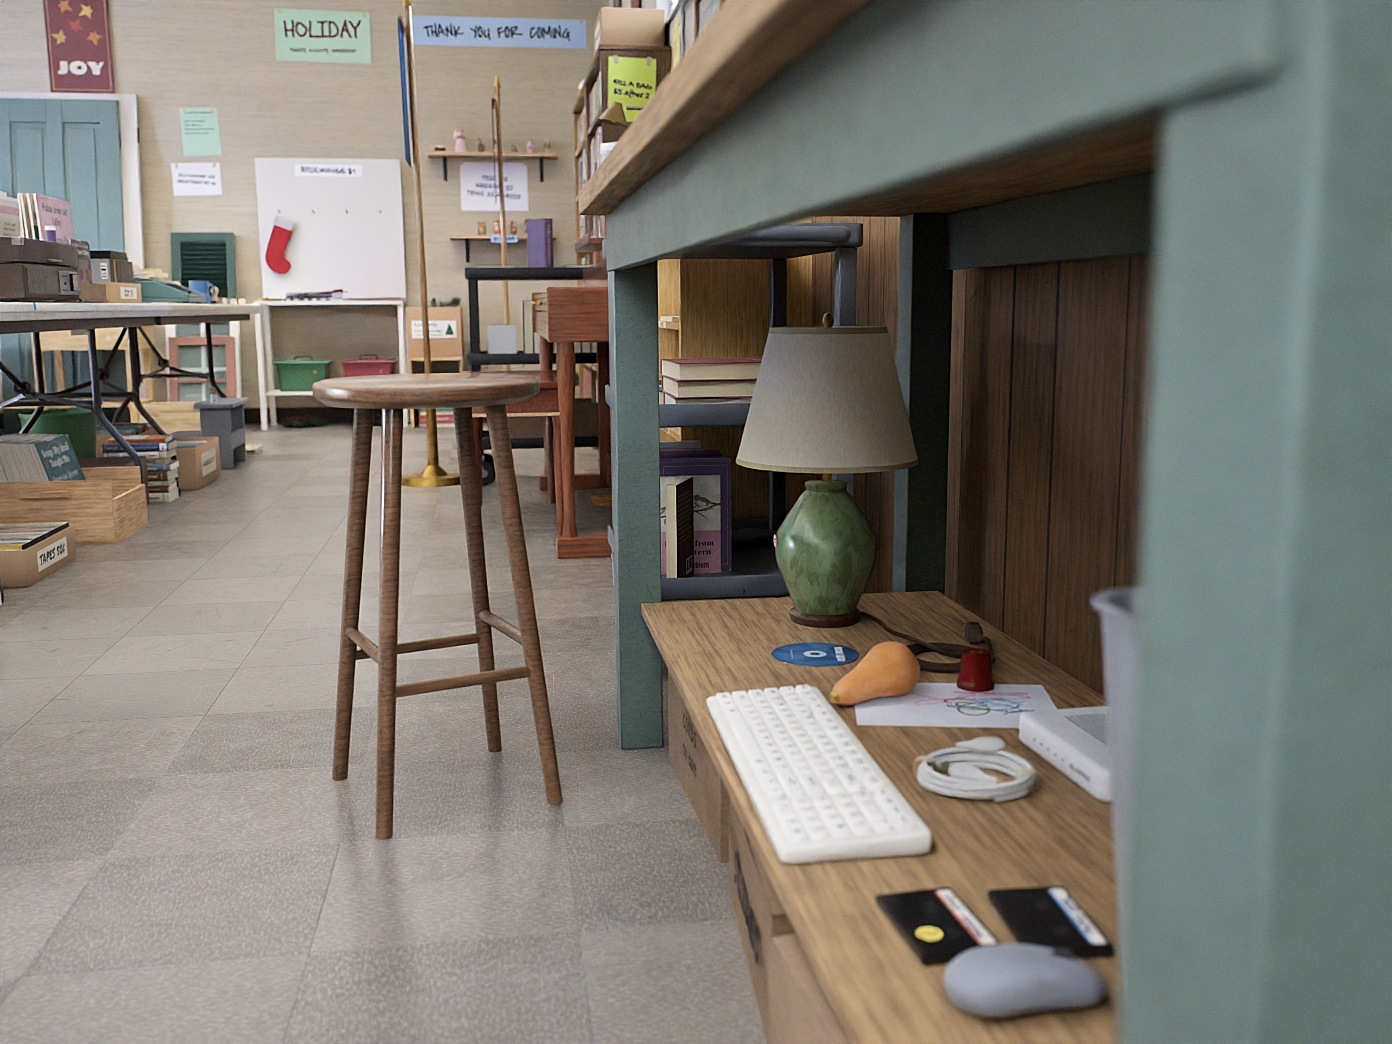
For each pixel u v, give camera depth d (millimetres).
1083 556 1722
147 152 7673
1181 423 349
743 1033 1275
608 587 3297
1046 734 1315
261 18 7652
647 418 2008
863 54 613
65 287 3506
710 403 2440
